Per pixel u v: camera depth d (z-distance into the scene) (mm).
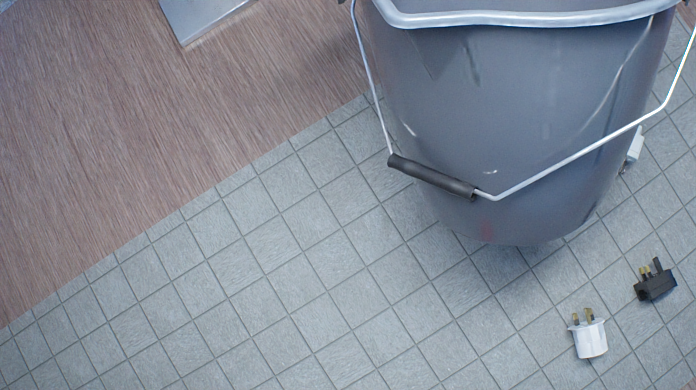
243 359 808
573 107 441
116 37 914
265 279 832
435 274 832
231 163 868
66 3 932
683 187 852
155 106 888
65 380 797
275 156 869
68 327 815
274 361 808
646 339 806
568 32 392
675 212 845
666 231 839
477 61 422
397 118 542
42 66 907
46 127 884
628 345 805
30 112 890
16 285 829
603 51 408
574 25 376
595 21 375
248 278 832
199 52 906
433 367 804
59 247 843
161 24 917
